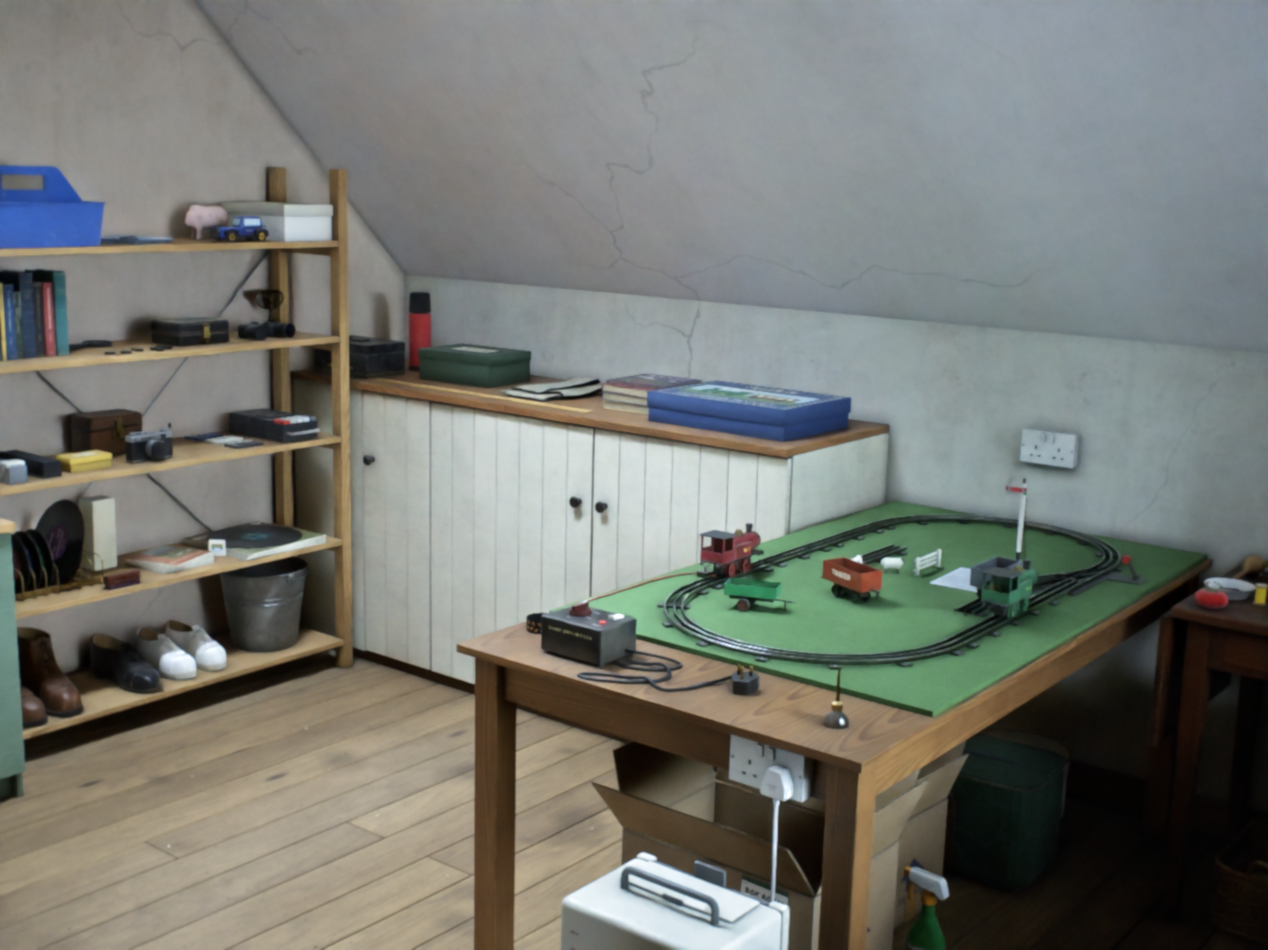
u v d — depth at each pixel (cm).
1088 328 382.7
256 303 488.7
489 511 453.7
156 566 440.5
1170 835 334.9
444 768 413.7
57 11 419.7
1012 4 308.5
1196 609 322.4
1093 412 387.3
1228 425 366.6
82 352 416.5
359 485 489.0
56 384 436.2
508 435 444.3
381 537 485.9
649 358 474.7
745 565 337.6
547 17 382.4
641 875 239.7
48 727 409.2
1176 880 335.7
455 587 467.7
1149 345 375.8
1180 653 335.5
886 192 376.3
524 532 445.9
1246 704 365.6
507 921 301.8
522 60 402.1
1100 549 368.1
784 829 319.4
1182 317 362.4
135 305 453.2
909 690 266.4
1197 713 326.7
